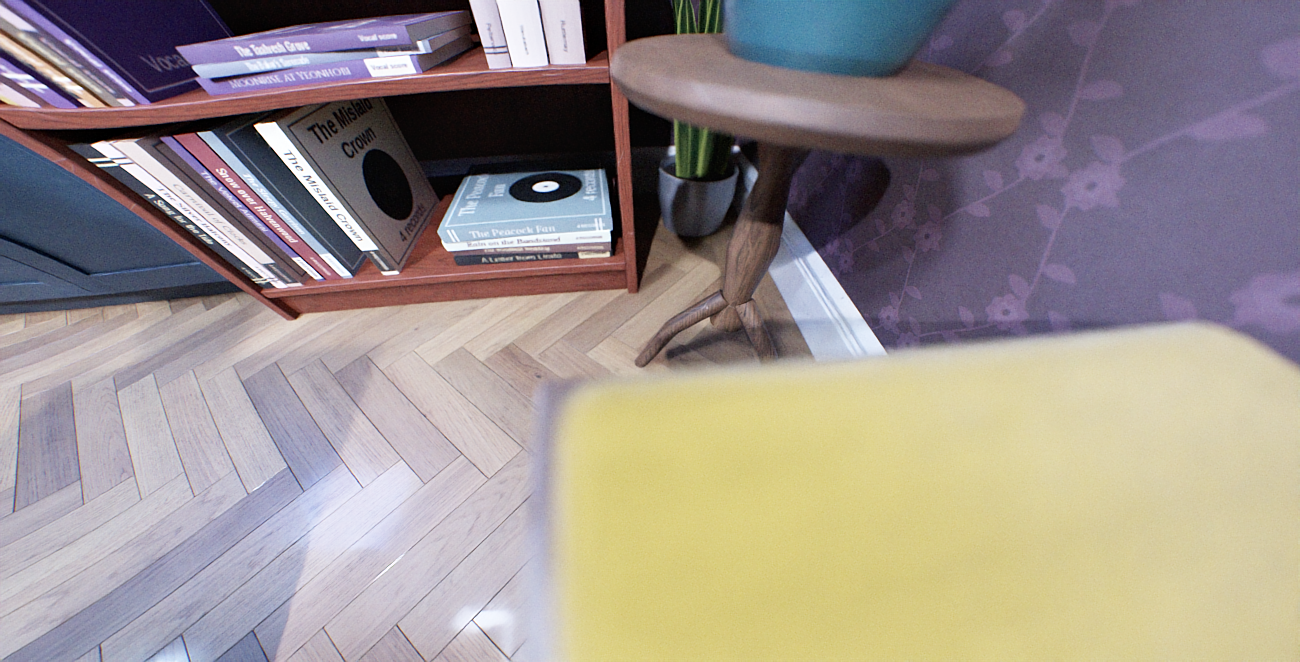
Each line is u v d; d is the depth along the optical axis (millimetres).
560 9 340
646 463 77
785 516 70
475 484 489
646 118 877
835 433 83
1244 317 167
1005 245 306
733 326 507
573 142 902
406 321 689
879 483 75
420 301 716
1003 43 269
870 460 78
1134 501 72
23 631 340
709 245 887
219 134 384
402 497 471
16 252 511
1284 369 101
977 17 285
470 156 893
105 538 401
